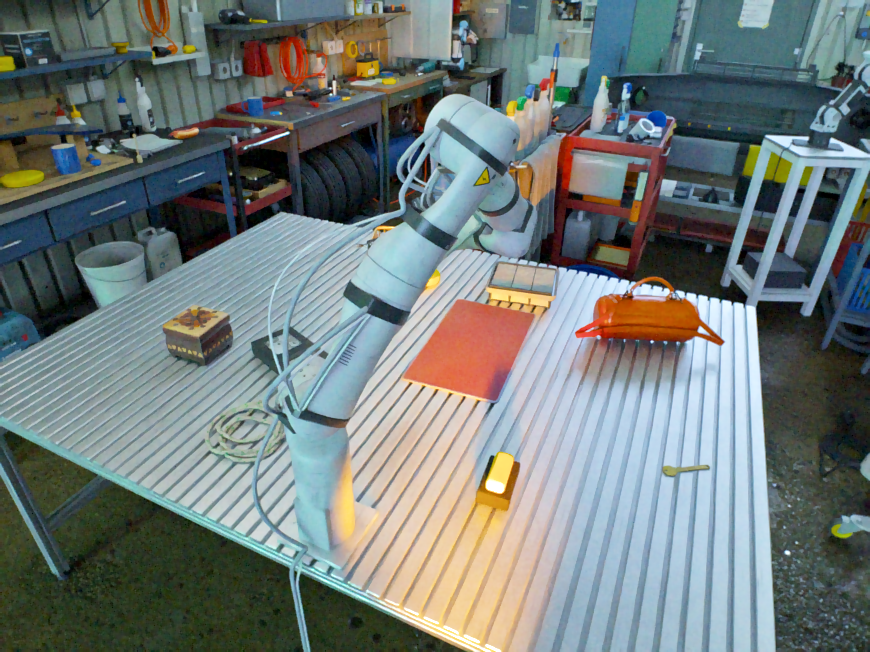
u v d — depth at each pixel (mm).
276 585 1659
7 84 2213
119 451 1138
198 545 1773
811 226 4107
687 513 1013
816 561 1731
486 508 1022
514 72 5571
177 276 1788
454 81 4859
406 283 736
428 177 4983
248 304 1641
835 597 1626
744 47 4638
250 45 3240
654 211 3463
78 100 2433
